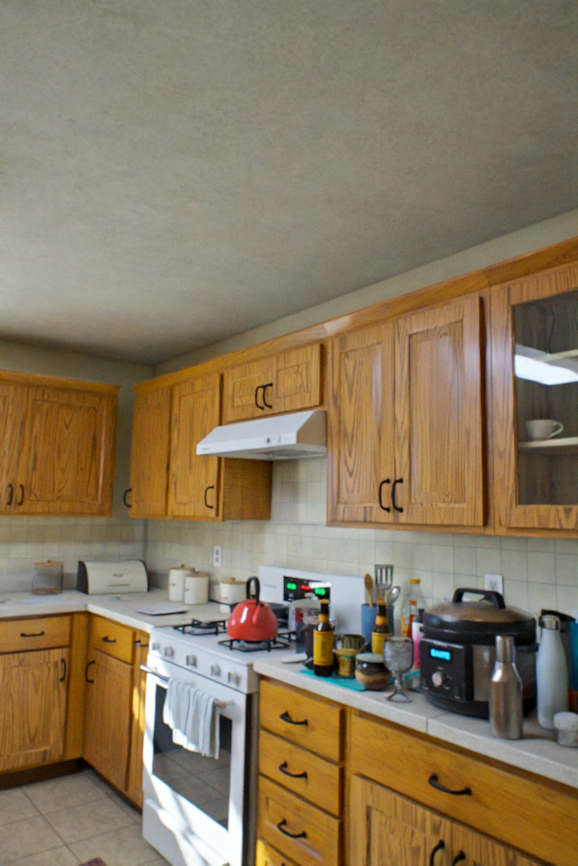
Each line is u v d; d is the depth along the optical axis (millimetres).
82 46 1416
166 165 1898
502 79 1495
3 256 2616
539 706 1577
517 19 1313
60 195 2094
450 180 1950
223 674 2337
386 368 2281
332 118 1656
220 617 3097
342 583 2704
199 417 3315
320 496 2986
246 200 2102
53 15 1328
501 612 1684
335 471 2445
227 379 3128
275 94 1565
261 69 1477
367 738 1797
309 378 2635
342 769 1887
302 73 1488
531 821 1397
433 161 1847
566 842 1333
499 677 1513
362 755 1807
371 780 1794
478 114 1627
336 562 2859
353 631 2627
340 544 2849
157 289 2971
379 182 1971
